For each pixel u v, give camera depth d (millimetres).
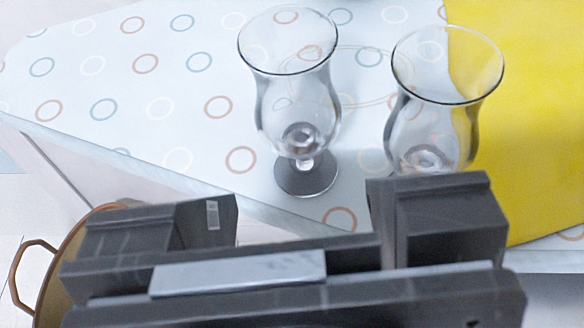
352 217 343
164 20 479
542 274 364
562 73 394
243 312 104
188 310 106
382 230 172
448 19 441
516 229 324
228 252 118
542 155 355
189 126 402
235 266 114
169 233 131
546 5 439
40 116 424
